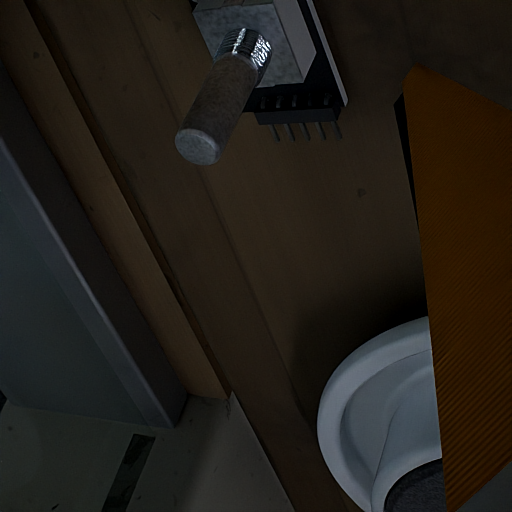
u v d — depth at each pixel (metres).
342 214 0.177
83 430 0.244
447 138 0.061
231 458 0.241
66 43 0.166
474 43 0.140
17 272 0.205
